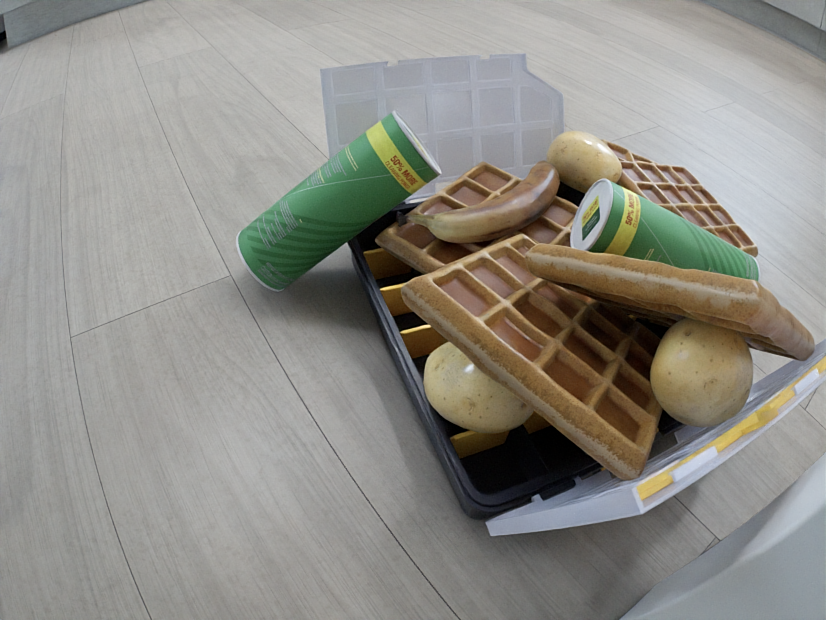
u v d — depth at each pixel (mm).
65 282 463
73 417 343
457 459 305
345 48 1021
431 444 362
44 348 392
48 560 241
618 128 790
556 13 1405
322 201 419
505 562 290
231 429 359
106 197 586
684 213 532
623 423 262
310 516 311
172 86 870
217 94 832
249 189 605
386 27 1155
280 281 448
